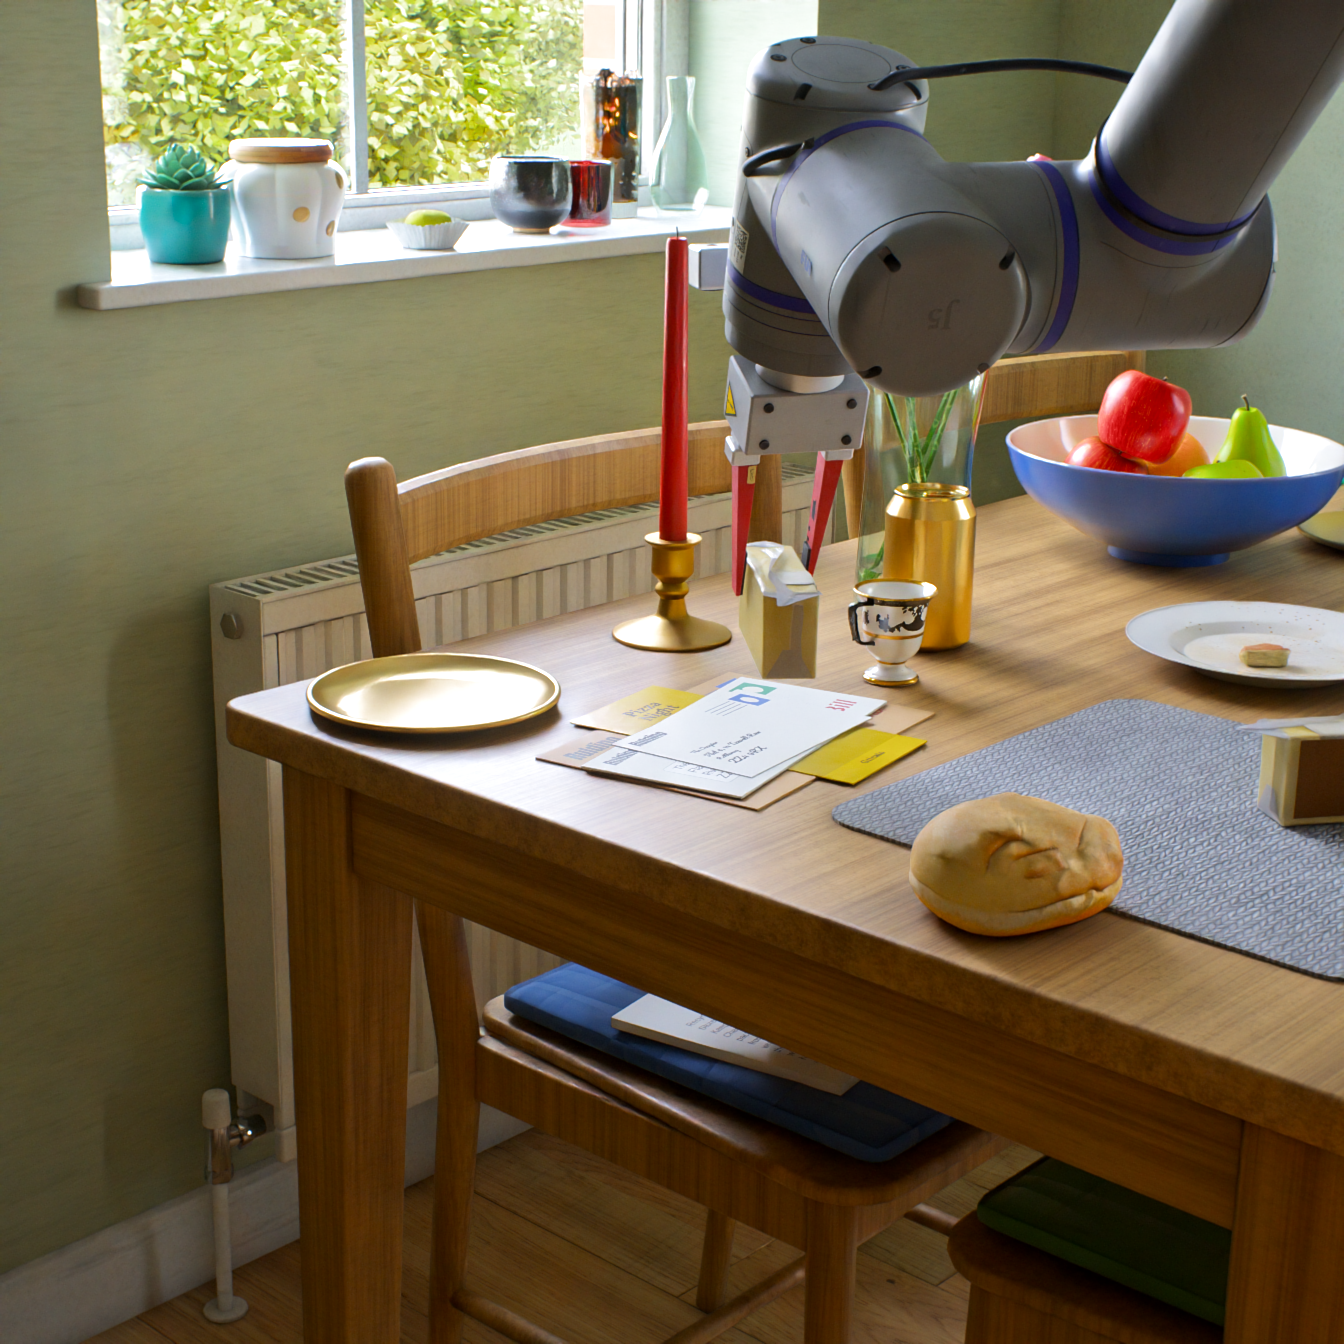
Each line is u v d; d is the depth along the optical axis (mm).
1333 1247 1049
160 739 2059
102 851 2037
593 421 2388
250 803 2047
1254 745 1460
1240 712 1535
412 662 1594
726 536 2423
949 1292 2219
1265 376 2764
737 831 1304
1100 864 1163
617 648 1663
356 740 1452
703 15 2628
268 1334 2132
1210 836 1301
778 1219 1579
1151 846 1284
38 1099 2041
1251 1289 1085
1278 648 1613
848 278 1119
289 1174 2268
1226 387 2802
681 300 1619
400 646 1671
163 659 2043
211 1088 2189
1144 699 1560
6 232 1841
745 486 1384
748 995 1289
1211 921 1181
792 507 2495
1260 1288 1082
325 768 1455
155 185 2017
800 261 1177
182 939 2125
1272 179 1111
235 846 2077
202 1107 2102
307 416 2107
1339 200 2654
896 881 1234
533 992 1765
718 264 1383
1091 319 1174
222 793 2074
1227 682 1602
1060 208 1154
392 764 1410
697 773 1387
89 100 1872
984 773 1400
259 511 2089
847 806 1340
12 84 1818
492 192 2327
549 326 2312
